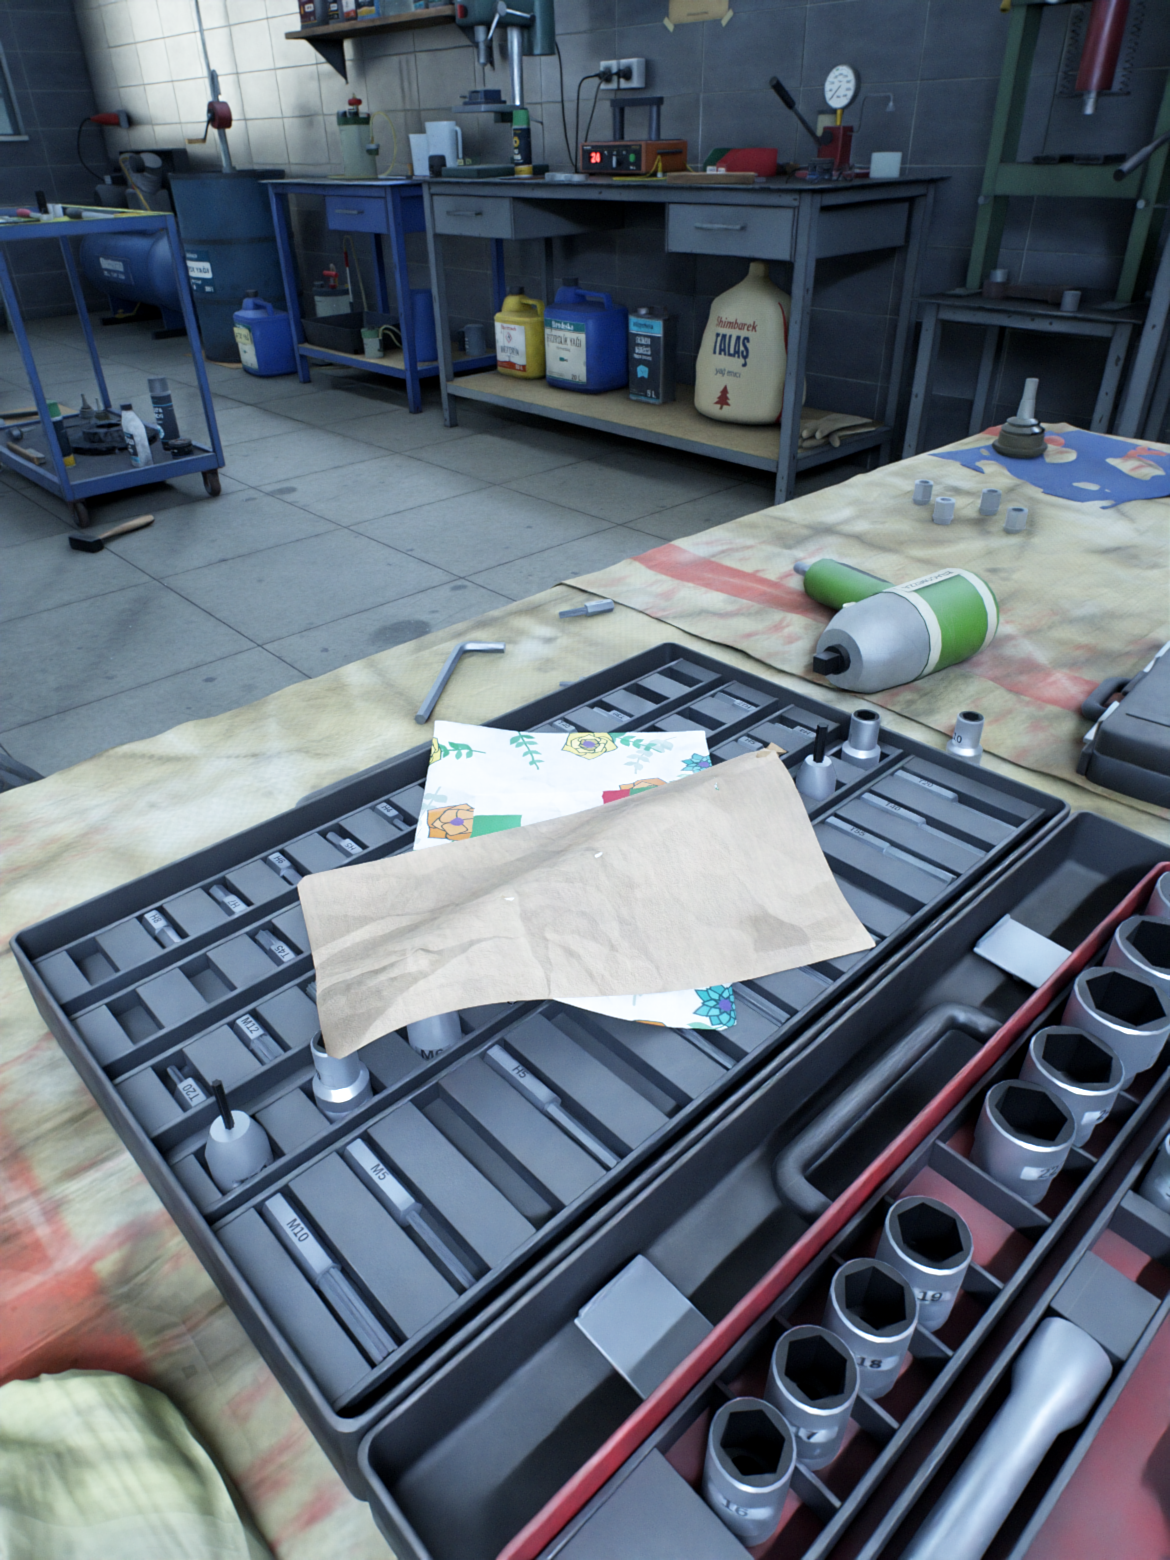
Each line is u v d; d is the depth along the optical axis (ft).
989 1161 1.238
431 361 14.478
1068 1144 1.190
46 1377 1.058
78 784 2.225
